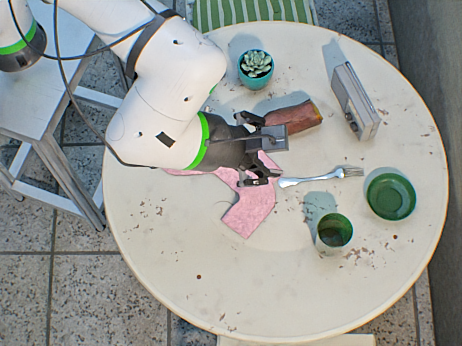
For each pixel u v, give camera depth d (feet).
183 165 3.215
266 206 4.322
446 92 5.841
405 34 7.162
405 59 7.222
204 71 2.784
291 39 4.870
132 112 2.934
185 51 2.766
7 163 7.103
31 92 4.663
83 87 6.934
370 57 4.798
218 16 5.903
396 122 4.581
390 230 4.268
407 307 6.392
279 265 4.193
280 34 4.890
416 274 4.138
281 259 4.208
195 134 3.150
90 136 7.212
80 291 6.524
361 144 4.520
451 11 5.560
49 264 6.642
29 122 4.565
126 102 2.974
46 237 6.754
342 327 4.017
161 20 2.765
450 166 5.804
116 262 6.639
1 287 6.546
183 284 4.156
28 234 6.770
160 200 4.384
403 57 7.304
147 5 2.764
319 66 4.772
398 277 4.142
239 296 4.119
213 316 4.071
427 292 6.447
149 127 2.927
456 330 5.622
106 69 7.549
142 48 2.781
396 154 4.483
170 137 2.998
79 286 6.545
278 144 3.353
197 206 4.365
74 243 6.727
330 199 4.363
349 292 4.112
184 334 6.337
